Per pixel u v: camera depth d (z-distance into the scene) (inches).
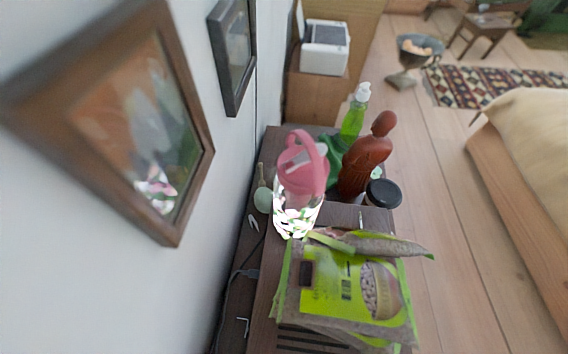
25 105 3.64
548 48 99.73
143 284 8.42
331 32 50.51
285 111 59.33
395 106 74.16
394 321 10.32
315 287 10.74
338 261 11.74
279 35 37.18
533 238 44.32
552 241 41.42
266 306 14.60
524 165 45.27
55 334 5.41
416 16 116.69
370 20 54.61
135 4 5.87
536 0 102.17
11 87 3.78
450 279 44.15
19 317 4.64
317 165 9.57
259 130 29.46
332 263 11.61
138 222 7.09
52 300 5.20
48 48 4.50
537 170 42.98
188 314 13.13
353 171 20.85
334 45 47.31
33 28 4.25
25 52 4.17
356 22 55.26
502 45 100.88
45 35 4.44
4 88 3.75
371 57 91.70
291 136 11.49
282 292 11.26
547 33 108.01
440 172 59.17
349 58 62.41
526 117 46.36
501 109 51.33
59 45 4.57
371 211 18.83
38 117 3.79
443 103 75.83
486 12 93.59
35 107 3.74
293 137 11.72
